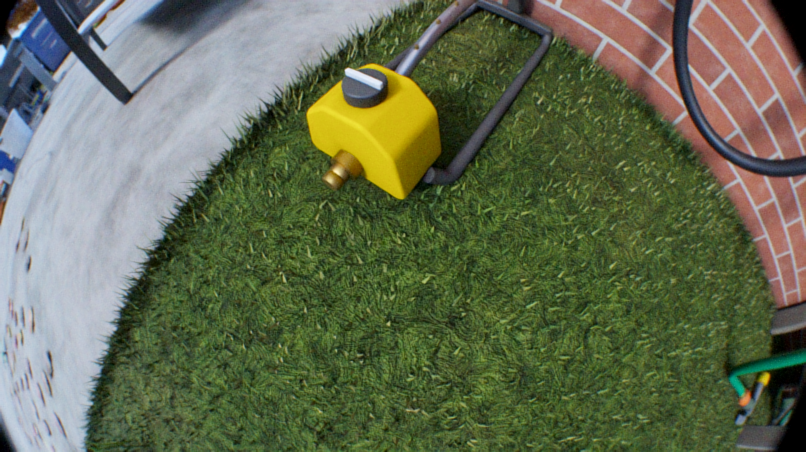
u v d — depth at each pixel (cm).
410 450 20.1
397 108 18.8
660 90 27.6
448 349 23.0
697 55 16.4
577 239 25.7
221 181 28.4
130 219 27.5
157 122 32.6
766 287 19.4
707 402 16.6
